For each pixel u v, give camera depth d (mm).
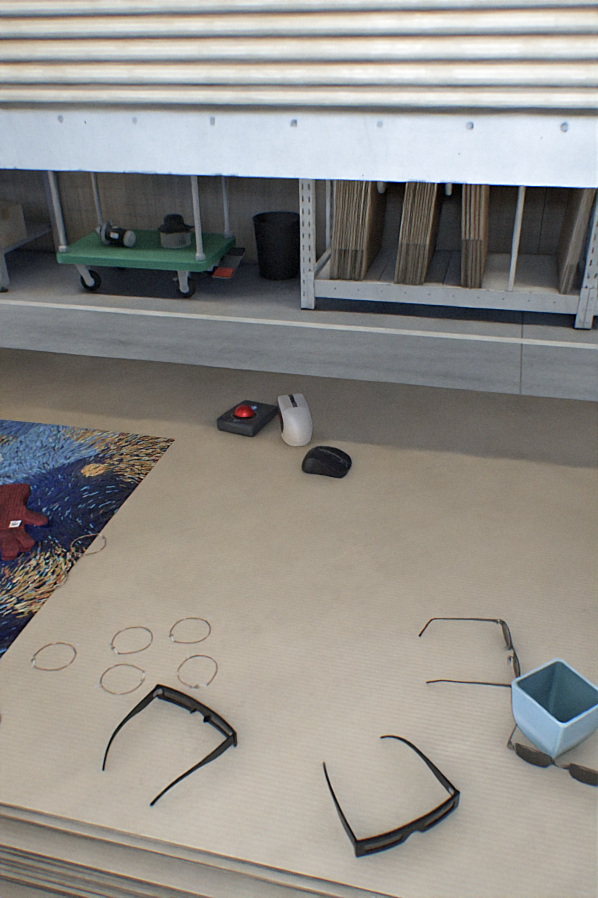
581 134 842
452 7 597
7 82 705
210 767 1006
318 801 962
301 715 1077
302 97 652
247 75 643
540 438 1726
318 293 3398
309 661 1164
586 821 931
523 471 1609
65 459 1685
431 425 1786
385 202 3633
